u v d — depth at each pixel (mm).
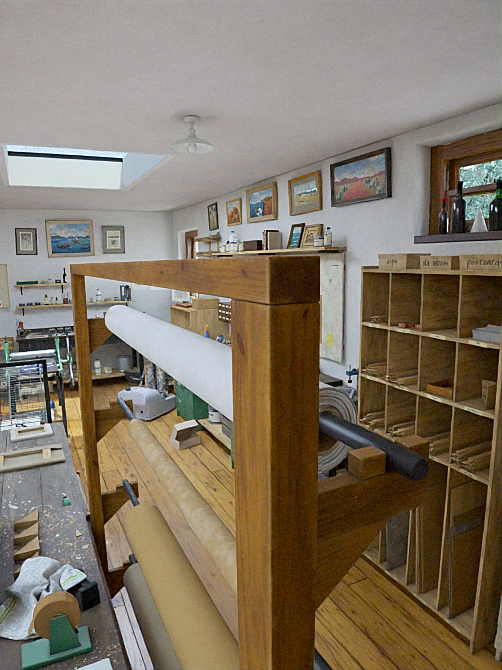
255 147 3417
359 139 3200
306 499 368
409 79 2108
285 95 2324
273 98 2366
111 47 1747
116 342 6960
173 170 4206
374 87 2217
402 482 451
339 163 3588
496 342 1959
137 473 4161
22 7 1425
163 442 4886
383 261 2594
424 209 3049
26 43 1674
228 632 1069
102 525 1832
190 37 1686
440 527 2467
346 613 2431
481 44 1733
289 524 364
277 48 1790
